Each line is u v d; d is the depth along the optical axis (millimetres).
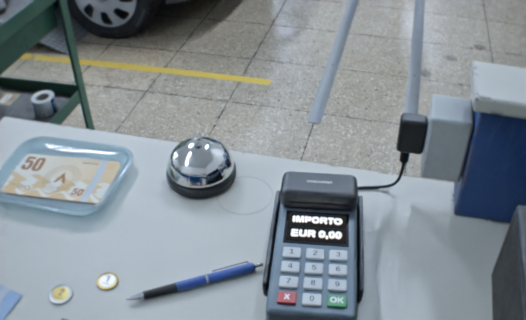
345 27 3115
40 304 544
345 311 488
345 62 2818
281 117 2452
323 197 576
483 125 555
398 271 575
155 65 2827
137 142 753
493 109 525
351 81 2676
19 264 585
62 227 630
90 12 3035
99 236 619
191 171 649
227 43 2994
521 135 550
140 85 2680
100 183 680
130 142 753
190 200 664
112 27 3033
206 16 3266
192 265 586
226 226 630
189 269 582
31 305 543
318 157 2236
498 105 521
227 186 672
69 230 626
